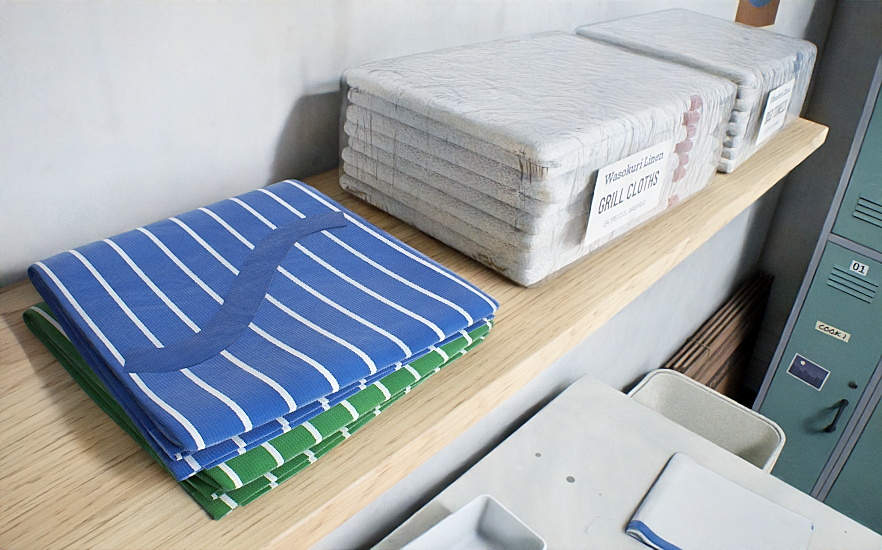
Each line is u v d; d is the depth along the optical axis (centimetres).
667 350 172.3
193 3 44.1
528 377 40.6
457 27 64.8
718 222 59.0
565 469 101.7
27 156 39.8
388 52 59.5
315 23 52.4
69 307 34.7
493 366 38.7
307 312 36.5
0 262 41.1
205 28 45.5
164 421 27.9
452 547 88.0
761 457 148.9
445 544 86.4
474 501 86.3
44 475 29.5
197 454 28.5
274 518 28.9
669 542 90.3
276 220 44.4
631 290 48.3
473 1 64.9
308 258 41.2
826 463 181.5
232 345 33.8
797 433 182.2
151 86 44.4
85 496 28.8
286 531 28.5
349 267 40.7
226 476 28.2
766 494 99.2
